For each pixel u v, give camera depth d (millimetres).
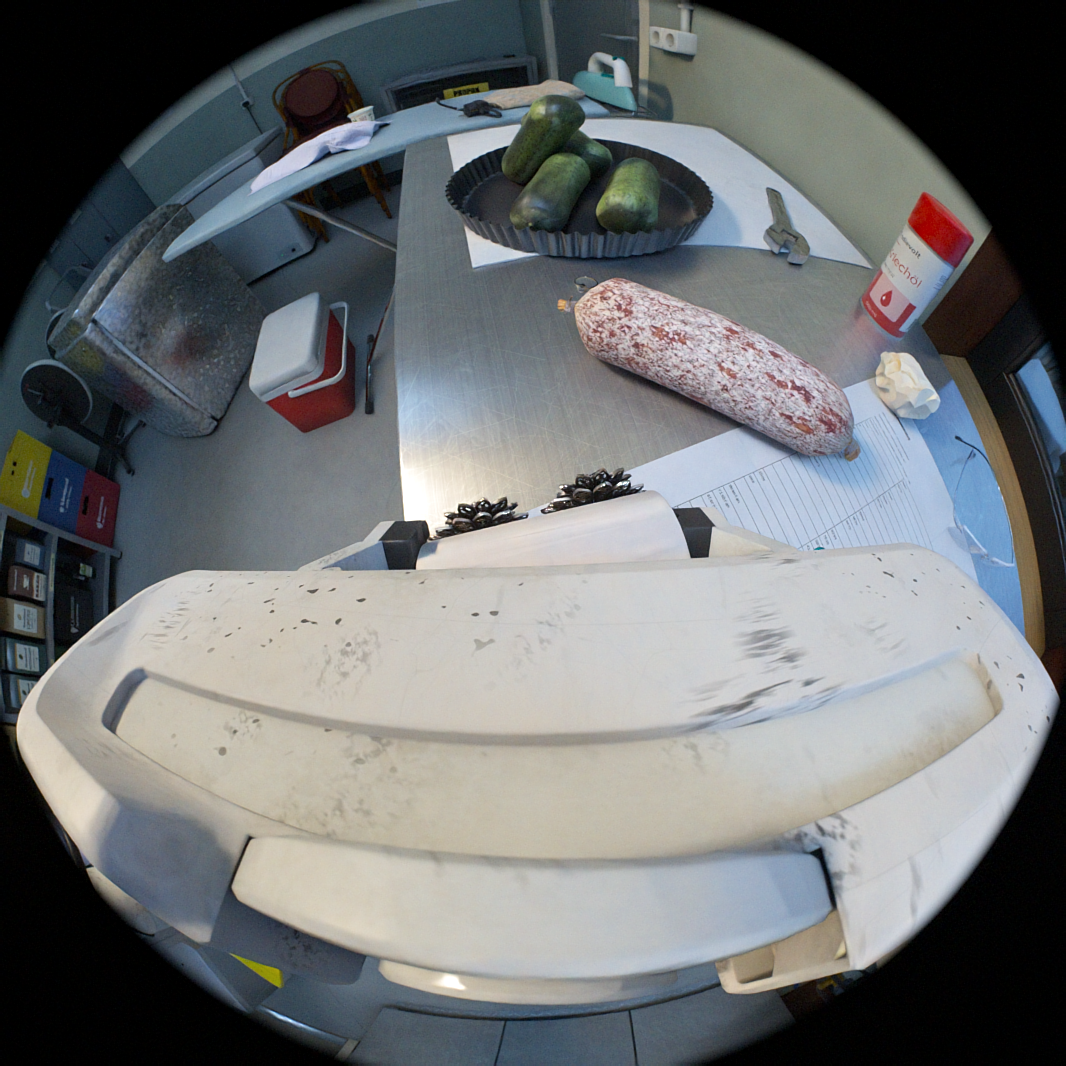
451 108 493
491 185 346
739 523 229
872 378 247
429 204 351
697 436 246
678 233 268
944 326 251
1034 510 214
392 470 1248
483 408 265
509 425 259
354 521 1217
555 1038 510
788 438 211
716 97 346
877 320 255
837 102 143
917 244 149
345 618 60
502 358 274
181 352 1048
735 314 271
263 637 55
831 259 288
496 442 257
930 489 217
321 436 1317
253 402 1416
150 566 1284
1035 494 208
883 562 59
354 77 914
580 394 261
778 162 345
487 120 448
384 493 1230
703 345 201
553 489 246
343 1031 580
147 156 629
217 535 1270
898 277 196
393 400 1319
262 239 1424
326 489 1258
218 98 588
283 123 1040
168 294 859
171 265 802
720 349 199
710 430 246
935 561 55
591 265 295
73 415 1041
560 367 268
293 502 1261
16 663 486
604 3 303
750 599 56
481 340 281
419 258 319
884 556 60
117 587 1288
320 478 1272
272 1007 587
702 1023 424
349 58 758
